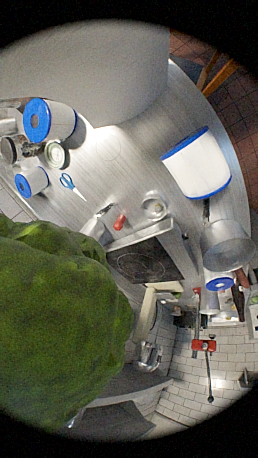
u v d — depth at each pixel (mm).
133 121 187
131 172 275
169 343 728
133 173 275
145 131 194
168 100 130
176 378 472
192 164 131
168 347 699
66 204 460
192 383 355
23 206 417
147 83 84
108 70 54
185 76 80
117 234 459
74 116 206
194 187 157
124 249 399
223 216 232
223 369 294
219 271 261
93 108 145
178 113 141
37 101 127
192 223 293
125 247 389
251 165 486
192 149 117
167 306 842
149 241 326
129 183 299
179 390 359
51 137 206
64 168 341
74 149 283
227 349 399
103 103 125
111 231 462
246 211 186
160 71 65
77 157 299
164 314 819
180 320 756
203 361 461
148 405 298
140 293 677
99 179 326
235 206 198
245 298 379
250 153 437
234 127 399
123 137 221
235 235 181
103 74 59
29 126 173
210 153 109
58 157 310
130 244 375
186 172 148
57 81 61
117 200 353
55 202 481
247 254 195
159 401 345
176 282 467
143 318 453
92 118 181
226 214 224
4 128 229
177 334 841
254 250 164
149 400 183
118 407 212
